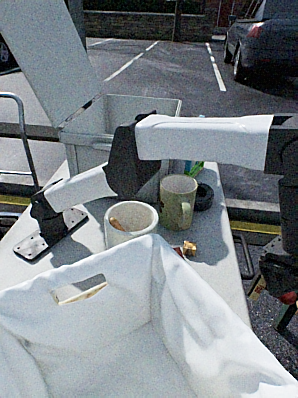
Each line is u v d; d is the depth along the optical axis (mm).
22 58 630
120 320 435
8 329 303
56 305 350
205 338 331
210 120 355
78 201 538
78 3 3249
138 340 452
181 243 674
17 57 617
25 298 316
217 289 565
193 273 338
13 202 1935
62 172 945
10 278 571
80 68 894
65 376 395
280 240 410
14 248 628
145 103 1026
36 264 604
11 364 313
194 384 375
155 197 787
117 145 392
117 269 369
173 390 398
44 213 587
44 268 596
